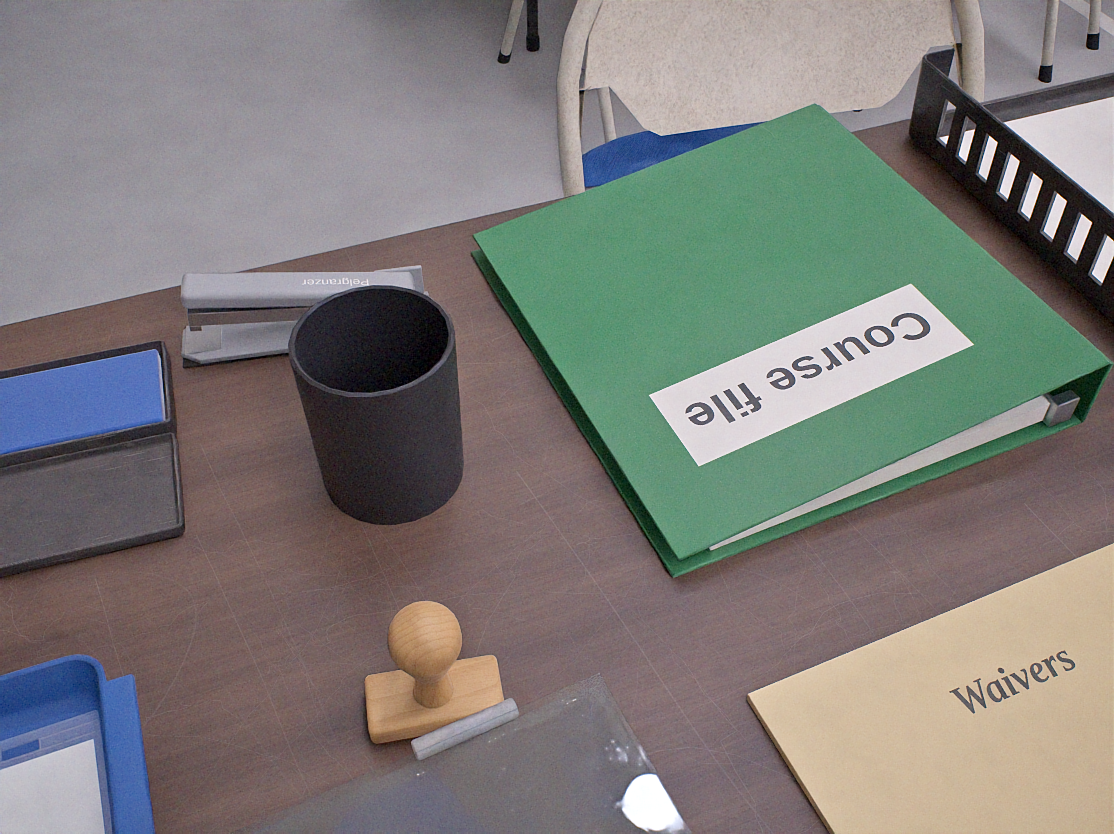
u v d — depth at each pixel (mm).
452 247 750
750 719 509
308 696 518
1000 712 507
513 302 707
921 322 634
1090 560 568
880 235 684
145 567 569
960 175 793
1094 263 693
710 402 615
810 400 607
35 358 677
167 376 643
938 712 507
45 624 546
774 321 649
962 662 525
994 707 509
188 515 592
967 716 506
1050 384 593
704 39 1103
